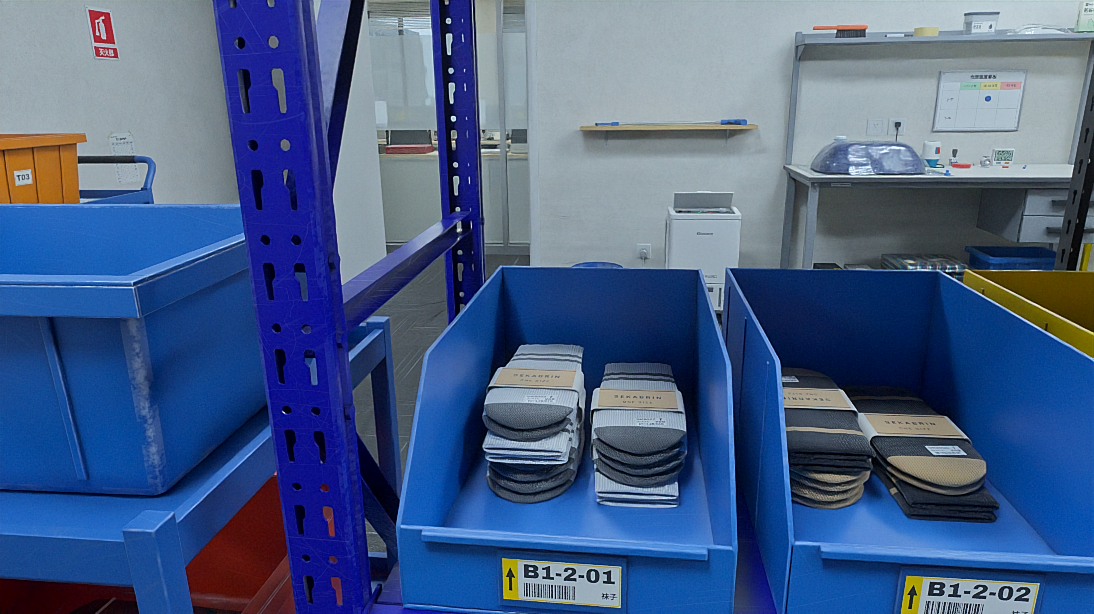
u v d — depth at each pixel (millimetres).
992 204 3677
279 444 484
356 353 857
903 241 4027
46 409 577
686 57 3878
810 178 3391
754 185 4030
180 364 606
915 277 815
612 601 504
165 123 3323
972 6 3657
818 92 3854
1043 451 598
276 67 411
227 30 408
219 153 3763
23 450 595
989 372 690
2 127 2464
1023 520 624
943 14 3682
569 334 874
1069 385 565
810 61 3815
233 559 1002
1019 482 634
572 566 500
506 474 661
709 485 641
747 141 3967
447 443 632
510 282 864
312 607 520
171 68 3358
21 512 588
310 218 435
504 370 749
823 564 489
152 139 3235
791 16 3763
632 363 831
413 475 538
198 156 3581
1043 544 591
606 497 654
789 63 3829
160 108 3286
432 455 587
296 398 472
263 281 451
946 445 672
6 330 553
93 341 549
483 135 7764
